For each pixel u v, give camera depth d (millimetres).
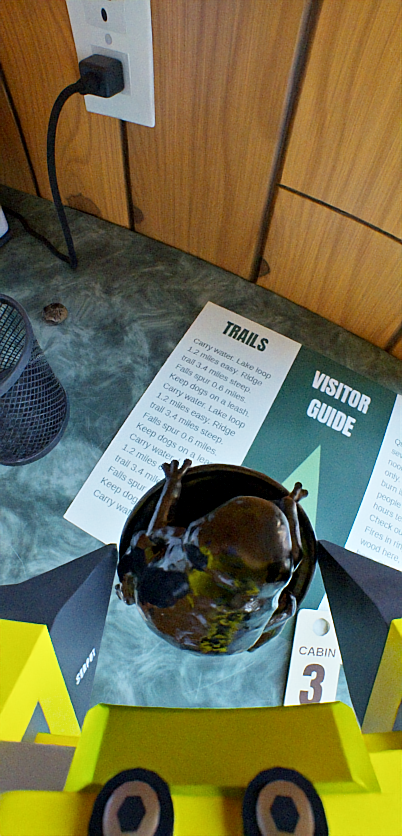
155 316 337
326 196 252
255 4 174
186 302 345
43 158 351
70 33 231
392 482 287
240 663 230
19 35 250
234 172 273
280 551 103
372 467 291
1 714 50
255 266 346
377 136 198
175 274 359
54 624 74
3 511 260
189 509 133
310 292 337
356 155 215
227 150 259
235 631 107
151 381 310
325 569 120
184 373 314
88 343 322
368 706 76
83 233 378
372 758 52
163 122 261
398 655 65
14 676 57
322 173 238
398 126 188
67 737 60
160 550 120
